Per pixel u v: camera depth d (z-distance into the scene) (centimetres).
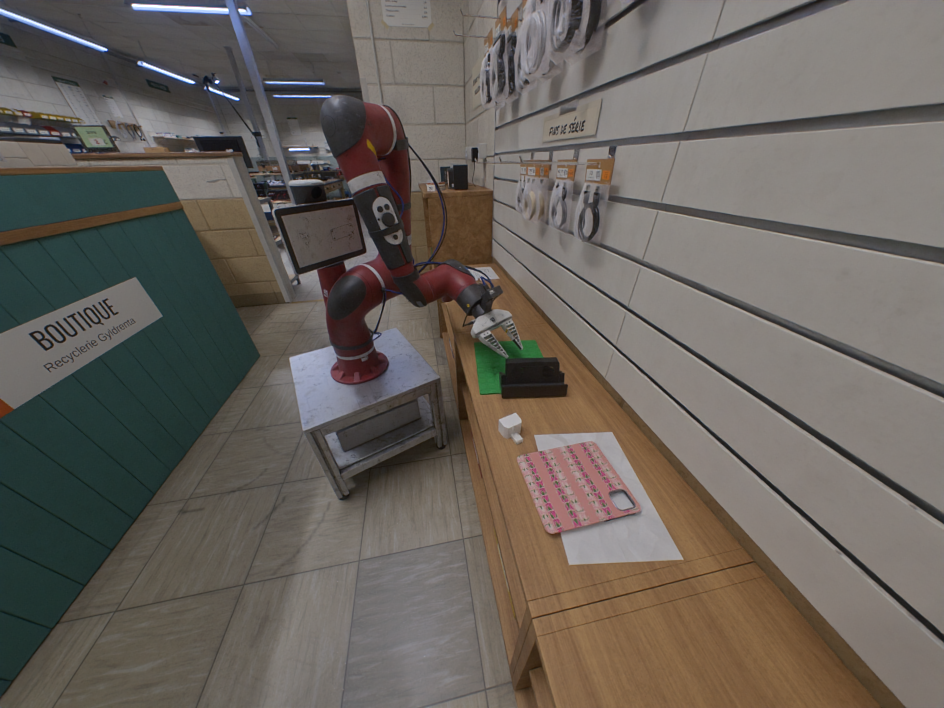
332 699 66.8
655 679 34.0
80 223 95.0
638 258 59.2
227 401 152.4
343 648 73.8
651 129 50.9
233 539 95.9
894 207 26.2
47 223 86.5
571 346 93.1
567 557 44.6
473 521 99.3
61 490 82.8
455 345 104.7
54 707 66.6
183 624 78.3
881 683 32.1
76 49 483.8
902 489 28.5
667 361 53.4
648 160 52.3
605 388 77.4
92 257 97.7
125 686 69.1
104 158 187.4
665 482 54.6
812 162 31.1
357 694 67.4
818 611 35.3
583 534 47.3
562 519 48.1
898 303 26.6
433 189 158.3
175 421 121.3
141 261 114.8
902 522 27.9
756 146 35.9
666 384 54.2
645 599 40.2
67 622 79.1
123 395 102.3
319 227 78.5
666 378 54.1
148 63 516.3
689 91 43.4
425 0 174.9
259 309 249.3
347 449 106.3
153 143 610.6
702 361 47.9
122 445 100.1
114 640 75.9
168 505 106.0
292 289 265.9
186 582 86.2
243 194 210.7
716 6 38.5
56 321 86.2
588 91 68.6
